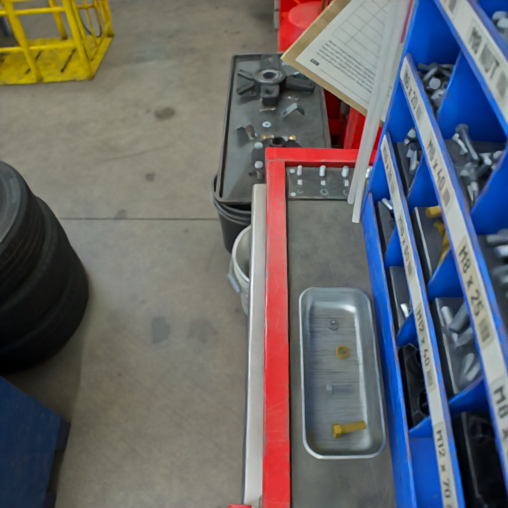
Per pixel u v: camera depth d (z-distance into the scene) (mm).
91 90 2718
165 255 1969
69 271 1619
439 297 385
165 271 1920
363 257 606
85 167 2302
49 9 2383
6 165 1445
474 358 337
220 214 1766
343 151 713
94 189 2207
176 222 2079
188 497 1393
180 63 2878
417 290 391
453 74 323
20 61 2957
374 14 410
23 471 1179
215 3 3415
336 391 481
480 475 291
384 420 477
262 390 537
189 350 1708
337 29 425
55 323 1586
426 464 420
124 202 2154
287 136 1174
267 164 697
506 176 266
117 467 1446
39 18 3364
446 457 306
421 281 388
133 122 2515
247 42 3033
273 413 473
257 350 568
